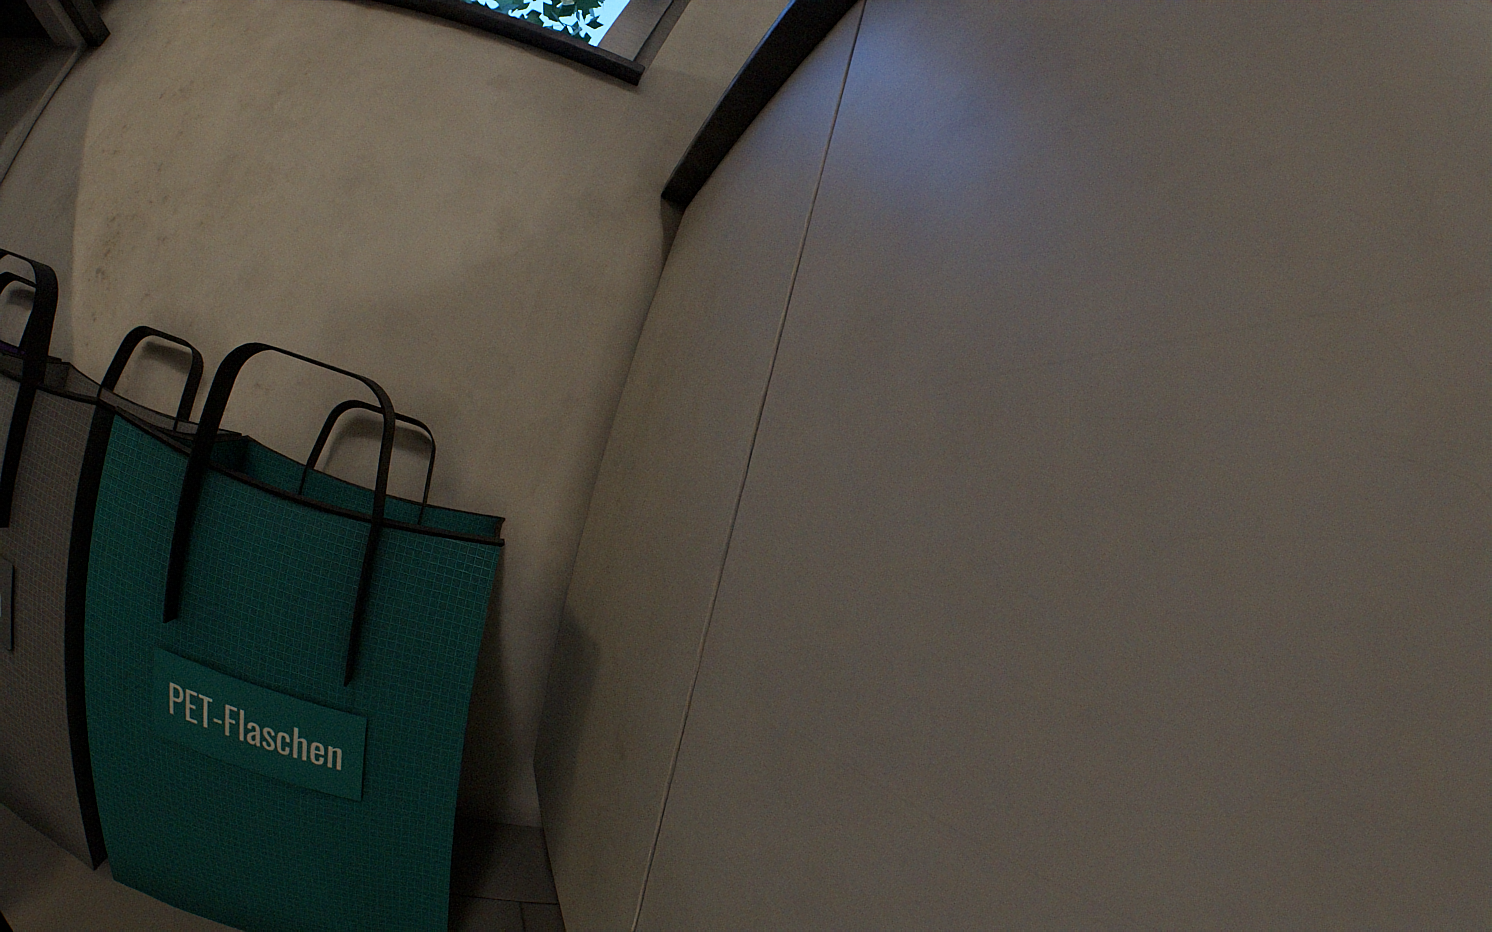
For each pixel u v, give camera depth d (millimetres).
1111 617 76
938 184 159
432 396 523
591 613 432
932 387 138
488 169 551
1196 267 74
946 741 98
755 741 160
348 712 256
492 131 552
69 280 261
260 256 416
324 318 461
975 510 113
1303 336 54
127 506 183
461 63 525
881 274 177
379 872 246
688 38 687
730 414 268
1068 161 108
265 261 420
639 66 617
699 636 223
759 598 187
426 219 517
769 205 323
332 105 445
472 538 308
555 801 390
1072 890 60
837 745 126
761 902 126
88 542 171
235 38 349
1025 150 123
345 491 438
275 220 423
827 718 134
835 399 181
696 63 692
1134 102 90
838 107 274
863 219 201
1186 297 76
